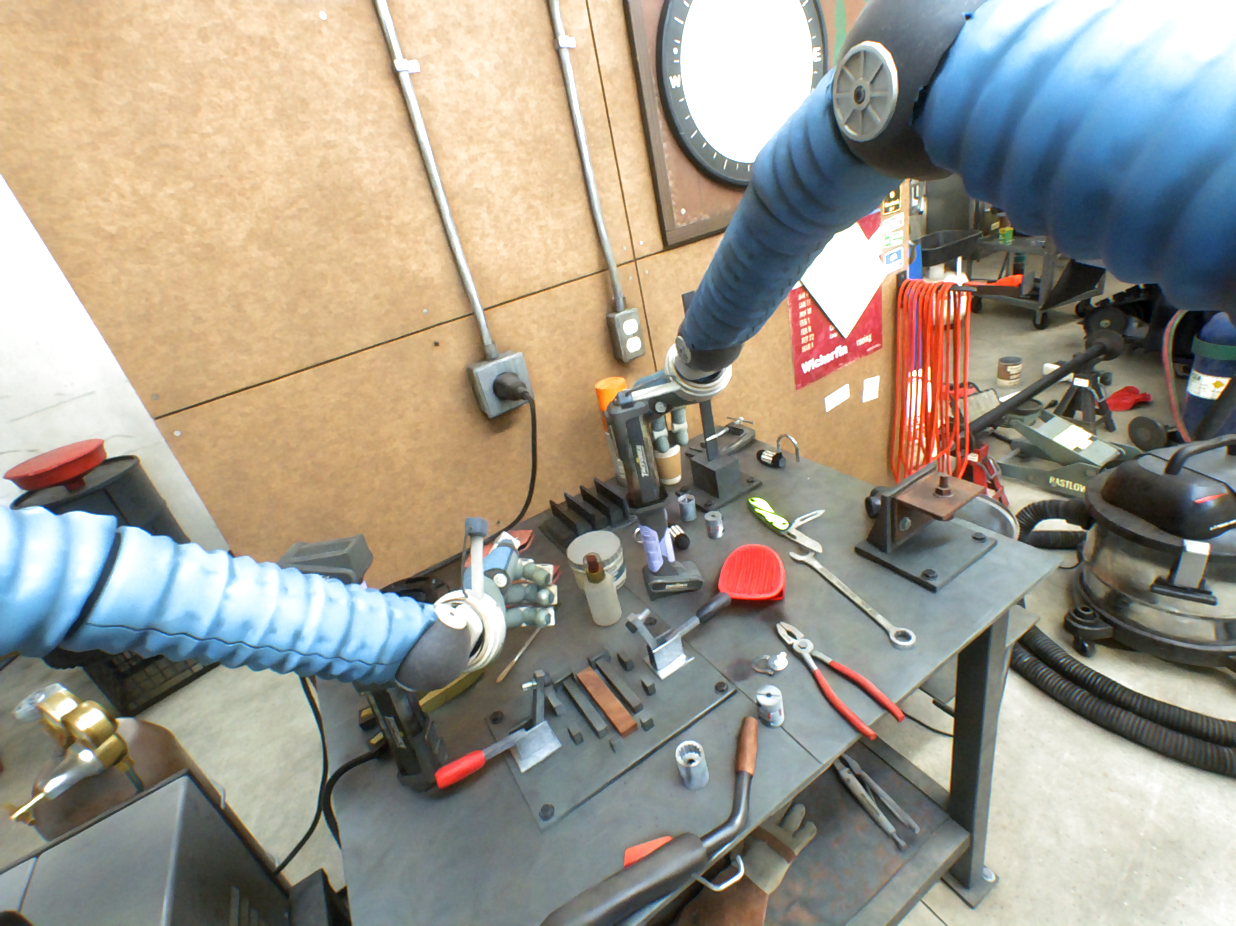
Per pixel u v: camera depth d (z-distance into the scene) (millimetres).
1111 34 221
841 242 1550
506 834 660
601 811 661
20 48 743
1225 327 2023
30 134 767
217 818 867
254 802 1771
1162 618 1460
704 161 1252
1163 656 1487
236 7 833
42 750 2171
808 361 1628
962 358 3480
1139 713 1429
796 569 946
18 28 738
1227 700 1447
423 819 697
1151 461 1461
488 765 744
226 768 1909
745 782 634
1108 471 1635
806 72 1328
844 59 313
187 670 2406
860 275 1622
